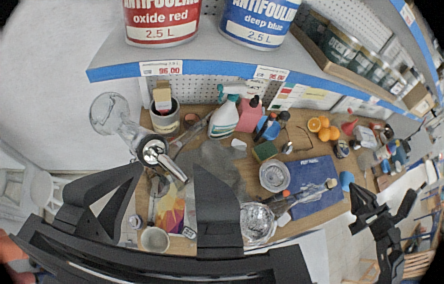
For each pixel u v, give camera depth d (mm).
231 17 262
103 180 86
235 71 281
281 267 51
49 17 220
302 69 304
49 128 658
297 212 567
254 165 654
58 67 392
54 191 1130
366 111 969
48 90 454
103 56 231
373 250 1332
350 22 374
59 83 453
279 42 297
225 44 291
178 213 524
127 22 211
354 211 254
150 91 638
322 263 529
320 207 589
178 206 535
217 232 66
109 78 240
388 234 159
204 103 771
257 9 224
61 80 446
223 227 69
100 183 82
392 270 118
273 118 552
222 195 79
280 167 583
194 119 696
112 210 100
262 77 299
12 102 387
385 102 399
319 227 1446
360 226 194
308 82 318
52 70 388
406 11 97
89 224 68
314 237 588
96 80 234
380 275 141
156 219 500
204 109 740
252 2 215
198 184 93
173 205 533
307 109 877
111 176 95
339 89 340
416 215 1733
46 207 829
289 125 787
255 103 591
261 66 274
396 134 1015
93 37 360
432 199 1586
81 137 817
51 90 462
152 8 184
